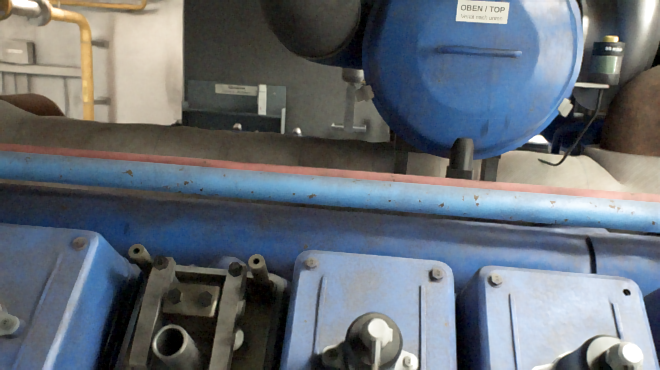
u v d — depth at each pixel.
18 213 0.862
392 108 0.827
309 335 0.603
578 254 0.820
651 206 0.714
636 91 0.966
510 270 0.646
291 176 0.744
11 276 0.644
